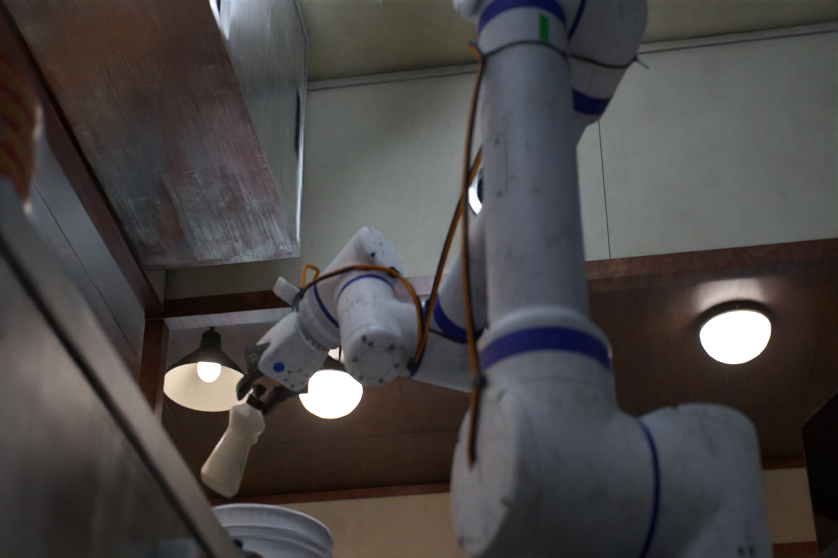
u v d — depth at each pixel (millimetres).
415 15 3103
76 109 2477
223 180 2656
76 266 3964
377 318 1950
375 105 3233
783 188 2947
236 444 2188
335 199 3122
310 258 3057
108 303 4135
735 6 3084
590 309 4172
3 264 888
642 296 4111
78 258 3932
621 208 2989
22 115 1092
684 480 1319
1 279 874
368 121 3214
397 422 4804
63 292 983
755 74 3101
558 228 1423
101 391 1058
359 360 1947
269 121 2675
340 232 3077
